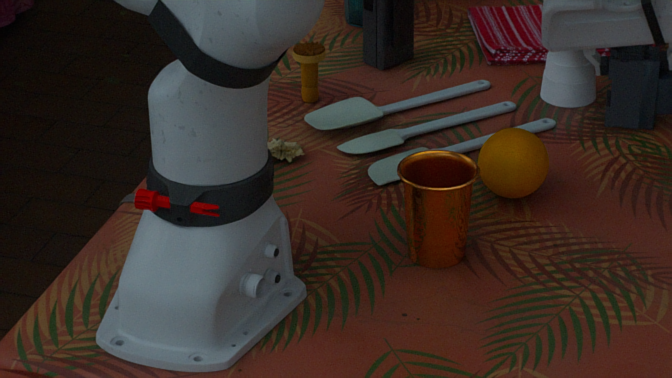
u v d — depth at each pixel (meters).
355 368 1.418
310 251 1.597
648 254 1.582
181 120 1.403
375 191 1.704
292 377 1.408
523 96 1.904
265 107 1.439
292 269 1.531
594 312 1.492
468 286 1.535
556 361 1.423
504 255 1.584
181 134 1.411
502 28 2.058
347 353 1.439
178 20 1.353
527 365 1.418
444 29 2.086
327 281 1.547
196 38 1.343
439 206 1.521
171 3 1.346
